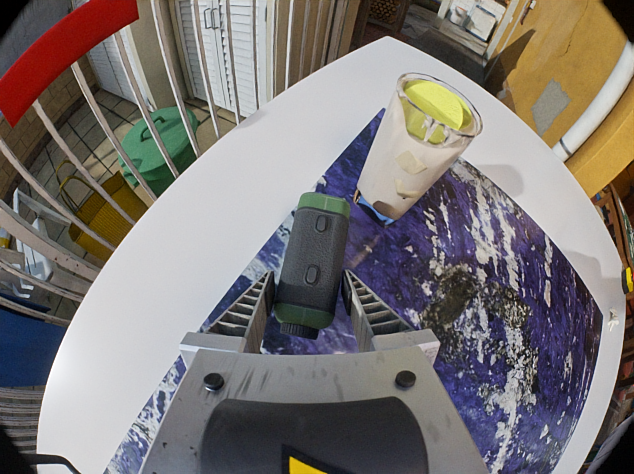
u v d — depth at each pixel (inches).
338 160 11.34
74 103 53.63
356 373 2.52
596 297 10.19
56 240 37.08
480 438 6.42
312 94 13.39
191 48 41.77
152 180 31.65
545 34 26.80
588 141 15.68
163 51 16.19
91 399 5.38
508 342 8.49
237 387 2.24
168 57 17.19
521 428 6.34
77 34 6.29
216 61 42.41
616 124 8.56
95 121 53.90
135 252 8.51
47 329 13.47
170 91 51.42
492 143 14.24
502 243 10.66
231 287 8.52
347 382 2.38
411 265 9.61
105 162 47.54
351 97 13.69
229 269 8.80
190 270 8.58
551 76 26.70
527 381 7.58
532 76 37.01
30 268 18.95
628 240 23.78
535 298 9.56
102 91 61.44
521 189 12.79
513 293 9.56
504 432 6.40
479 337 8.55
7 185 33.07
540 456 4.87
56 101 43.60
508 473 4.91
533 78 36.34
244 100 50.37
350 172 11.13
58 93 42.36
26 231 10.00
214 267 8.76
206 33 36.15
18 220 8.81
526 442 5.80
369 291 5.50
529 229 11.42
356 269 9.31
